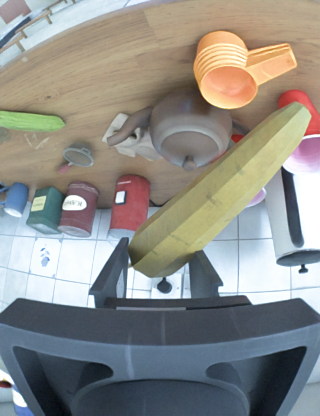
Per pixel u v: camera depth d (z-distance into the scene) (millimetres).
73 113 437
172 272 140
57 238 856
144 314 67
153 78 358
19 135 496
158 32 278
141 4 253
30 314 59
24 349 58
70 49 301
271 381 70
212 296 85
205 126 326
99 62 329
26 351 59
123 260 130
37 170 640
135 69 342
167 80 360
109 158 573
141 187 623
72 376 67
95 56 317
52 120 427
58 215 735
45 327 54
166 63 329
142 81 365
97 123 463
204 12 241
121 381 52
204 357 52
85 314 64
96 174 643
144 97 397
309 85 317
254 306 69
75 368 66
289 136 85
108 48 305
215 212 107
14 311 58
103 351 51
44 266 818
